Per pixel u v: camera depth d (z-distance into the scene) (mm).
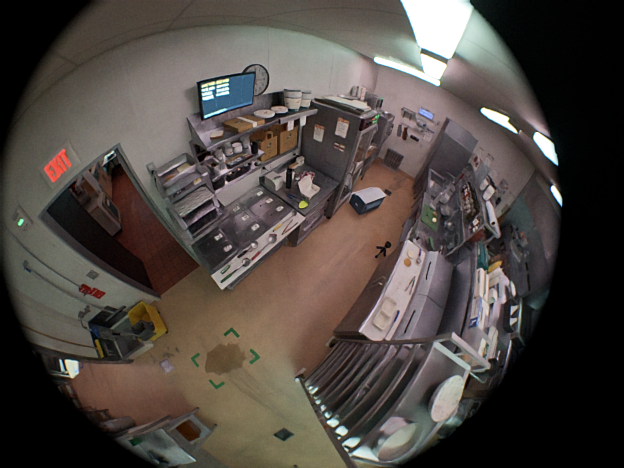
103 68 361
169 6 224
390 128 3404
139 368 1116
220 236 1656
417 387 268
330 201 2492
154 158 1029
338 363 1049
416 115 2732
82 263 777
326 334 1717
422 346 454
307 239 2647
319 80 1766
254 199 1993
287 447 591
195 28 589
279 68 1295
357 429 231
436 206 1936
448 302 991
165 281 2096
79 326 672
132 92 622
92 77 338
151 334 1268
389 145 3780
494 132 1231
